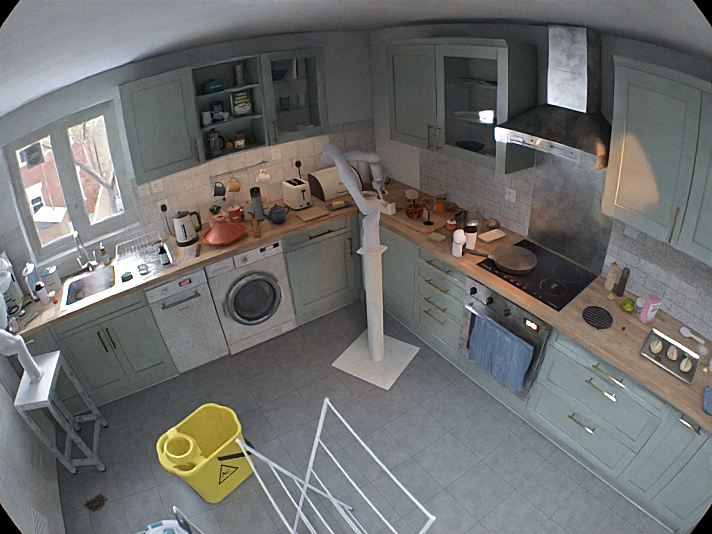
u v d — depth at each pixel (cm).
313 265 300.2
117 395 247.3
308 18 174.7
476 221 241.9
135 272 234.6
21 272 209.0
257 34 228.8
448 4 132.9
